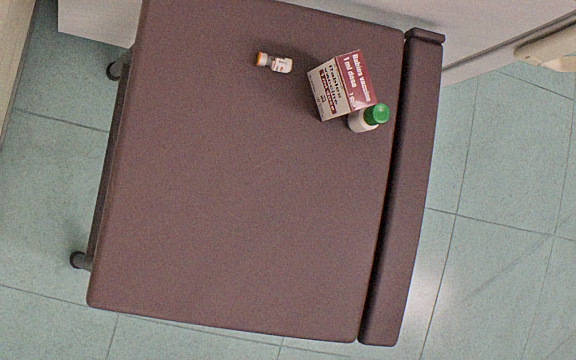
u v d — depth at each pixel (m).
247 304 0.744
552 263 1.299
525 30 0.712
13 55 1.161
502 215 1.316
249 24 0.784
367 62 0.779
